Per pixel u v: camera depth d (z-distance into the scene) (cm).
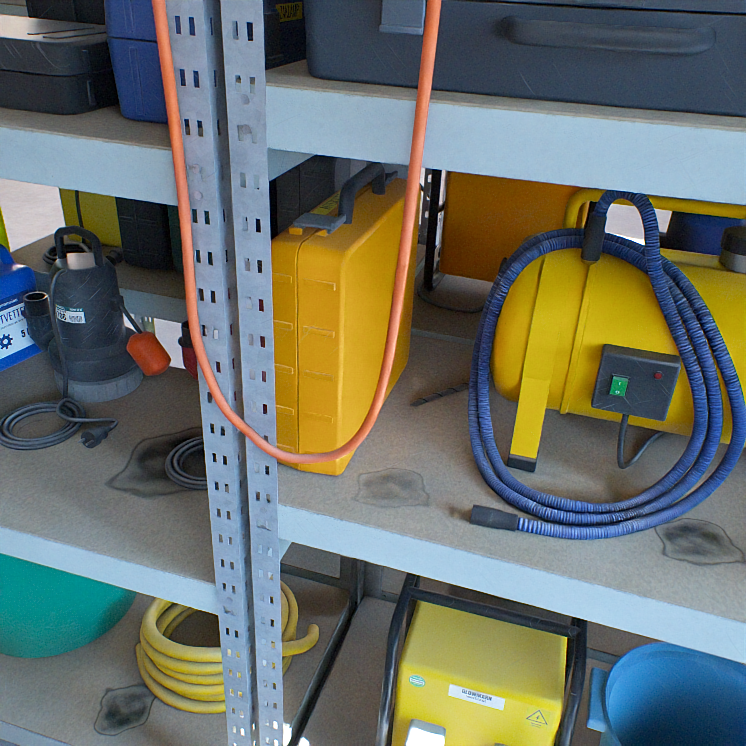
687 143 67.4
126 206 176.1
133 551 122.9
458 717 137.9
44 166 89.9
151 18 87.4
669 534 102.5
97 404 161.0
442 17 73.1
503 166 73.2
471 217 159.9
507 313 105.4
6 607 162.2
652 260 96.3
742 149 66.3
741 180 67.4
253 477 103.1
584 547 99.4
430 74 69.7
